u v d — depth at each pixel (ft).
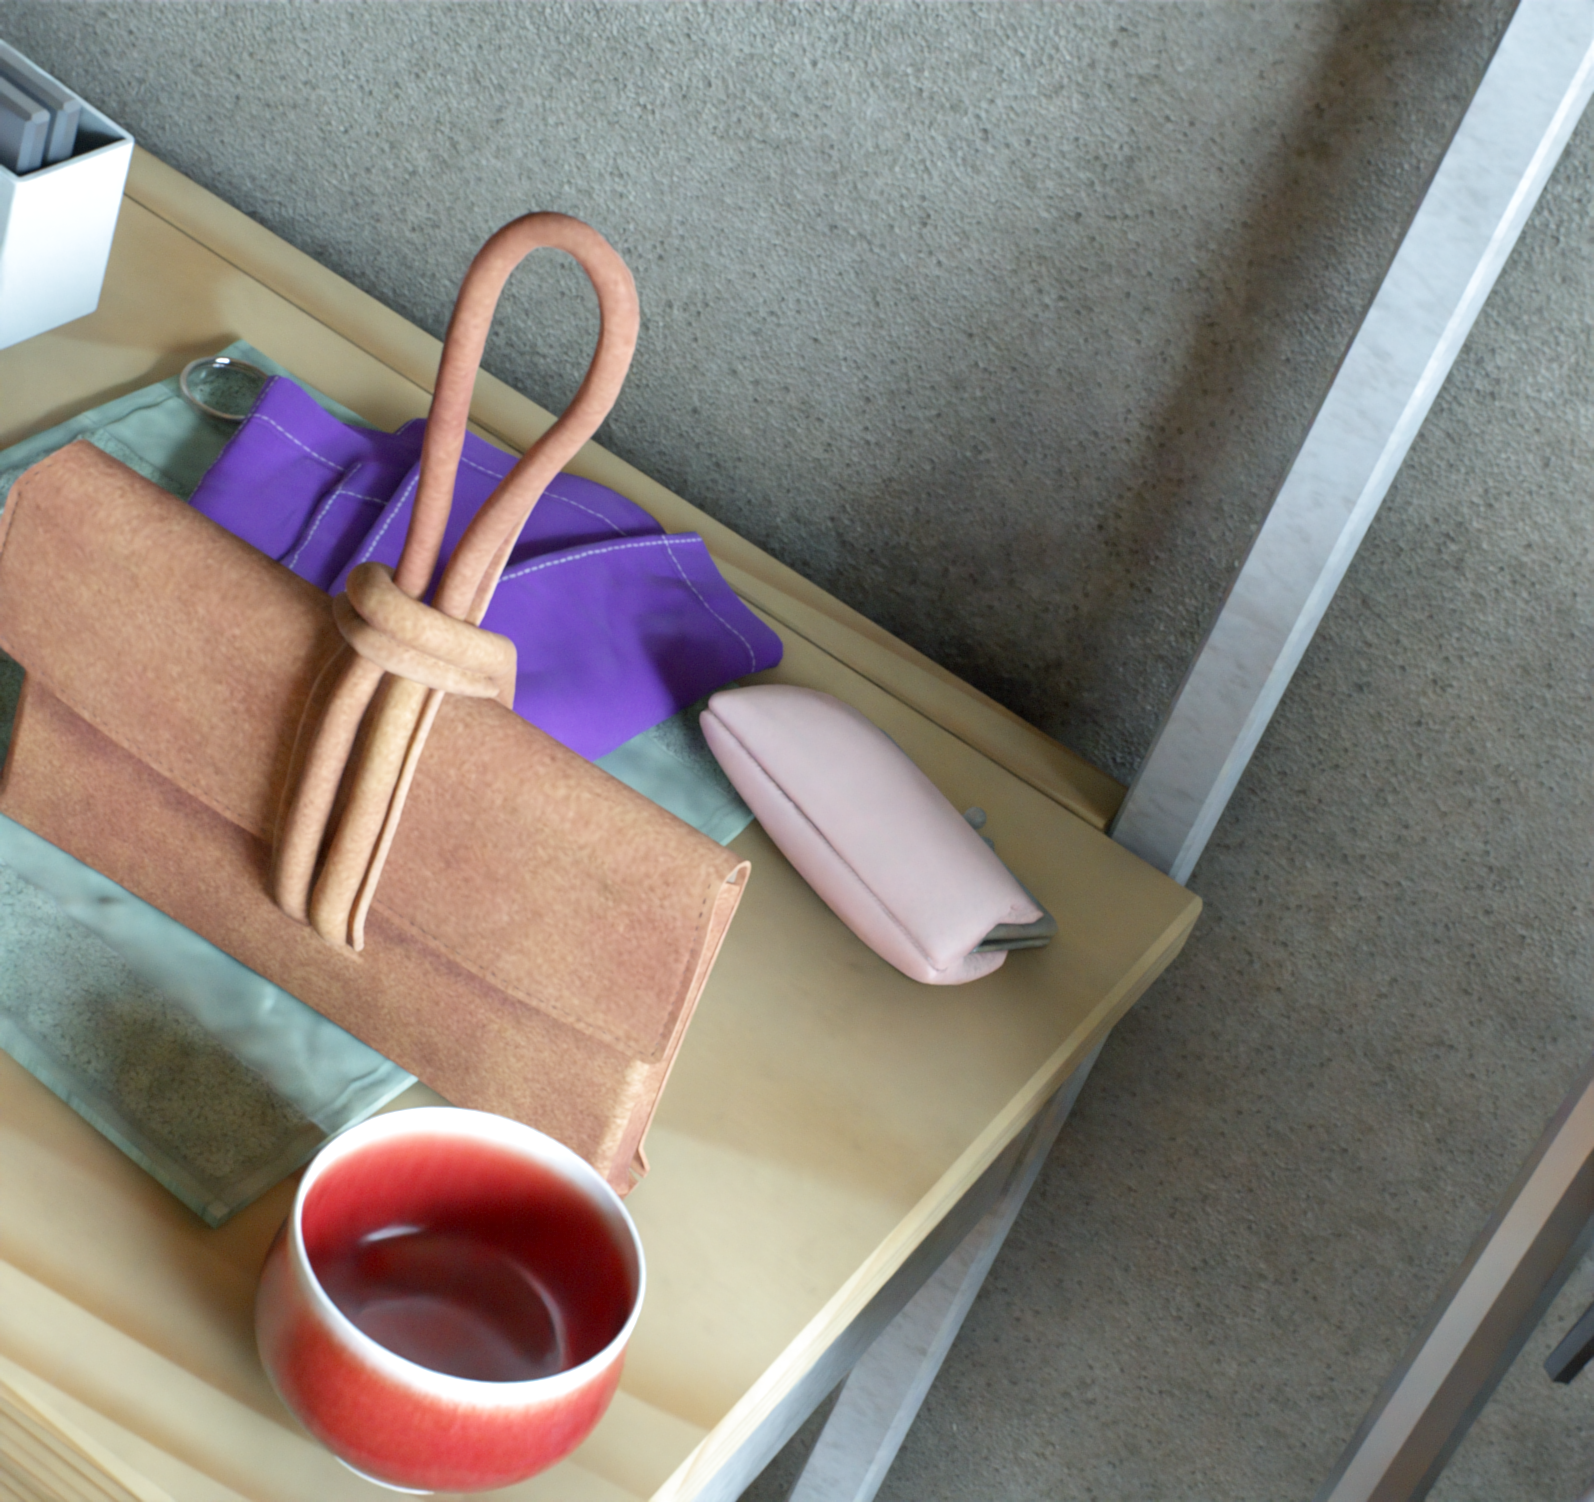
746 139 3.623
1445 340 3.180
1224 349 3.456
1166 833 3.548
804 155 3.597
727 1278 2.988
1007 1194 3.852
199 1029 2.991
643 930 2.799
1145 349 3.498
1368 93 3.273
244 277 3.809
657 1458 2.829
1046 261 3.511
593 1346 2.796
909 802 3.273
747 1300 2.978
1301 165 3.335
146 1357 2.750
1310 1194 3.837
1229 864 3.707
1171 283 3.454
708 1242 3.011
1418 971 3.649
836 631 3.679
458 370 2.644
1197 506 3.545
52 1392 2.701
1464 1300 2.829
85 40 3.997
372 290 3.946
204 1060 2.968
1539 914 3.550
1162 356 3.492
